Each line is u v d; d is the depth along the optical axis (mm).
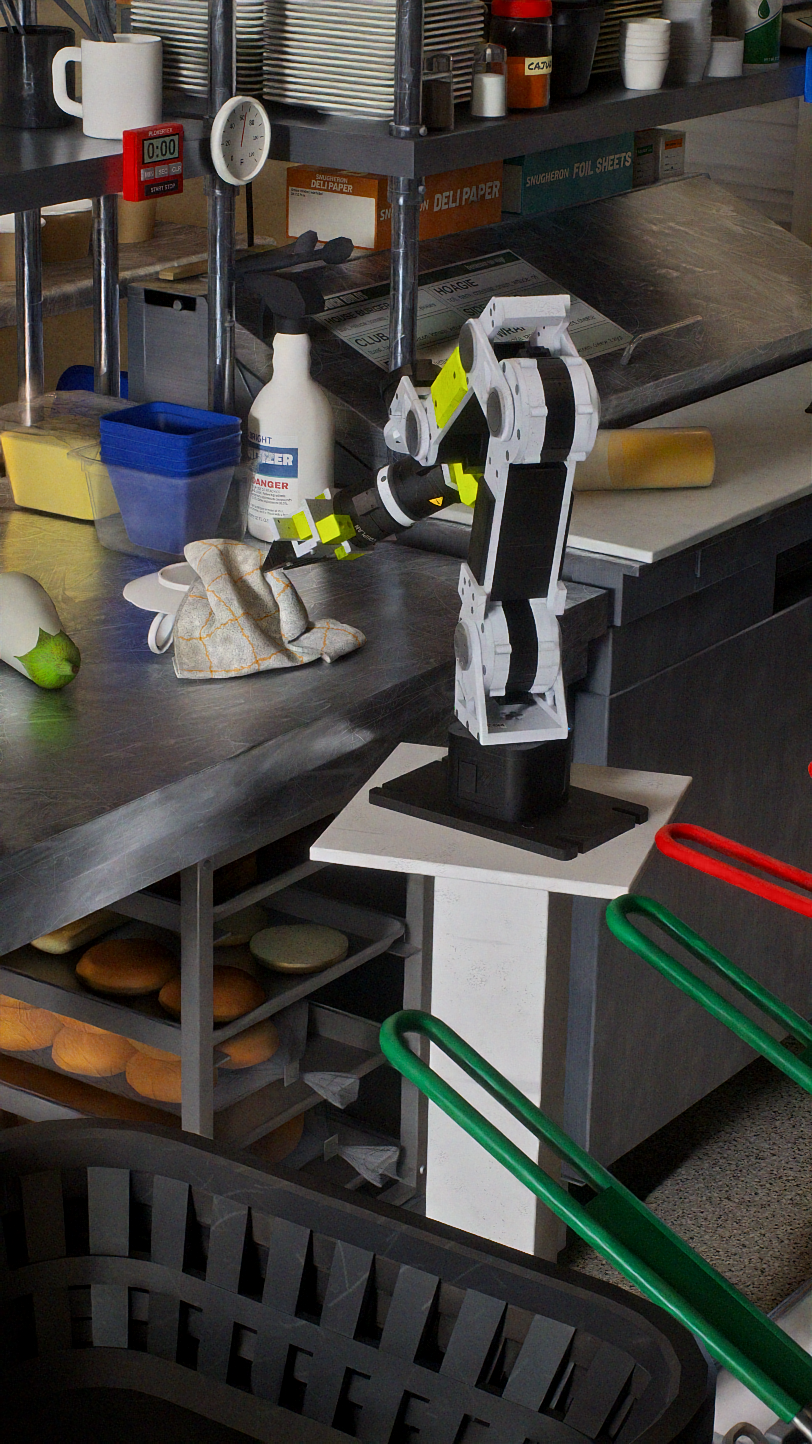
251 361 3290
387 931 3025
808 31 3751
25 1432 482
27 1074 3012
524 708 2559
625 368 3563
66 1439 480
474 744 2516
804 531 3337
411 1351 470
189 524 3066
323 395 3131
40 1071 3019
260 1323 485
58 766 2510
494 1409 461
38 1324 495
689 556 3126
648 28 3390
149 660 2777
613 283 3751
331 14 3116
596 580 3039
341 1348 477
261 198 5952
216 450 3052
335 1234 479
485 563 2469
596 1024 3201
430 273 3573
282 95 3172
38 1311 496
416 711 2766
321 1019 3112
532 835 2489
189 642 2753
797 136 5949
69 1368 495
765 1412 1561
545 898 2530
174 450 3018
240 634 2733
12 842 2349
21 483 3239
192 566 2811
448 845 2491
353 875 3331
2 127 3059
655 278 3812
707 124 6072
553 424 2361
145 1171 499
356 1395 477
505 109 3177
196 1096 2755
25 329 3294
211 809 2533
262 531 3148
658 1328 444
